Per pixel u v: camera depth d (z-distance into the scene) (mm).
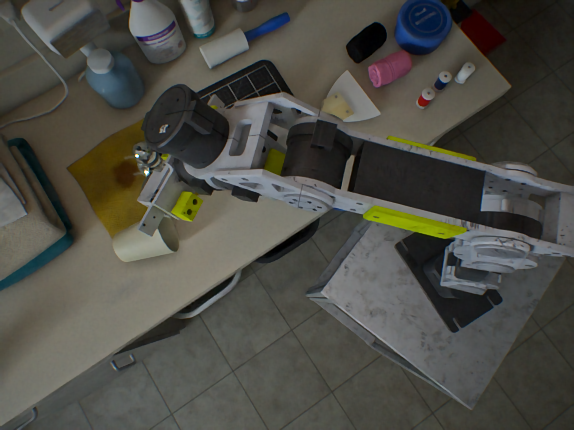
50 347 735
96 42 822
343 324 1609
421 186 323
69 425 1525
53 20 584
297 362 1576
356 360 1577
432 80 861
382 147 328
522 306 748
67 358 730
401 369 1569
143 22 749
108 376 1276
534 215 381
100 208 791
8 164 715
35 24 586
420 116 841
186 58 875
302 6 905
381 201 316
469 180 328
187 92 303
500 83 859
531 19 1939
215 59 835
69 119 841
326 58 874
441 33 824
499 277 581
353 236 1550
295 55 876
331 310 1486
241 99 847
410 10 838
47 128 837
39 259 748
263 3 907
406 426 1521
